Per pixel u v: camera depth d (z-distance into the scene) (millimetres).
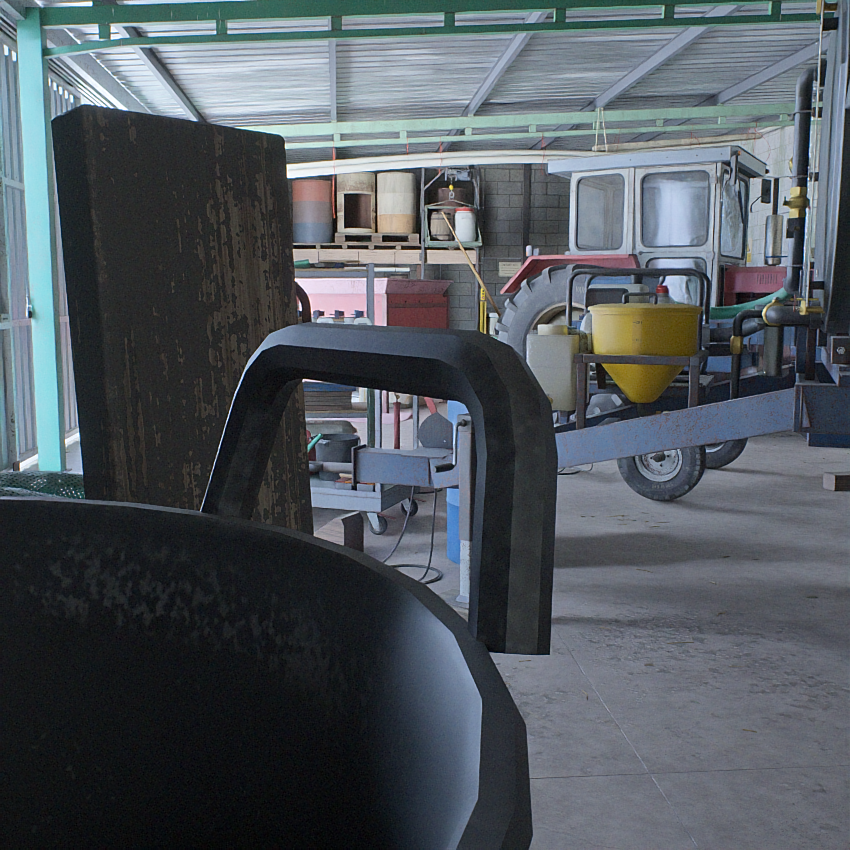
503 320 8843
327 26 7568
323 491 4886
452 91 10319
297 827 269
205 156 874
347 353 266
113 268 806
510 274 15715
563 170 8761
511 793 142
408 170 15363
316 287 10046
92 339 810
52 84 7464
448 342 232
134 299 821
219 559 311
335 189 15301
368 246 14077
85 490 842
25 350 6764
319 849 256
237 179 900
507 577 204
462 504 3551
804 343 3409
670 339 3139
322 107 10812
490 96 10756
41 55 6163
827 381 3721
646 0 6486
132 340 819
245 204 907
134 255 821
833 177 2580
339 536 4401
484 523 209
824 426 2773
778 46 9129
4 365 6104
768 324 3118
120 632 328
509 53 8491
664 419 3069
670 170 8300
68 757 330
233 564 307
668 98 11447
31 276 6331
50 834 330
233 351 896
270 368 307
